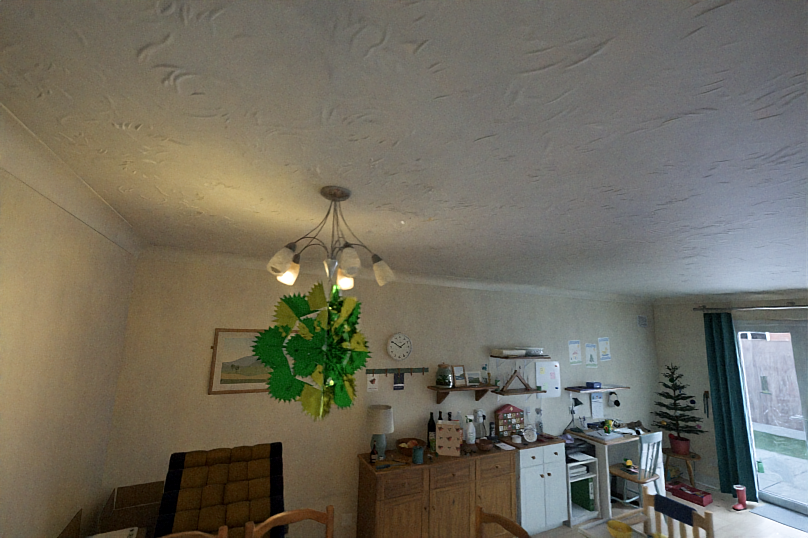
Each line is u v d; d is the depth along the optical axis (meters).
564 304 4.256
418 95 0.782
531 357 3.545
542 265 2.756
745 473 3.862
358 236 2.028
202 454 1.828
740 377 4.001
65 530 1.689
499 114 0.842
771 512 3.632
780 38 0.600
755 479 3.814
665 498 2.053
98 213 1.634
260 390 2.633
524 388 3.603
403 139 0.968
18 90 0.797
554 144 0.970
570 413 4.028
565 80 0.721
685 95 0.754
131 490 2.176
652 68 0.680
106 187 1.378
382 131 0.931
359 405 2.971
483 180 1.219
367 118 0.874
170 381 2.414
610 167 1.094
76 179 1.291
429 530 2.650
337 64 0.695
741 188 1.217
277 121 0.898
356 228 1.863
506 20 0.585
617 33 0.603
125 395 2.295
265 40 0.641
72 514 1.774
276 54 0.672
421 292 3.397
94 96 0.814
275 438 2.651
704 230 1.718
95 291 1.780
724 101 0.768
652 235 1.832
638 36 0.607
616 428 4.047
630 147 0.973
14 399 1.190
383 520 2.514
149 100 0.824
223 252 2.596
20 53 0.684
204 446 2.446
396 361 3.178
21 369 1.213
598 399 4.262
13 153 1.022
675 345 4.750
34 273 1.231
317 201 1.472
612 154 1.014
